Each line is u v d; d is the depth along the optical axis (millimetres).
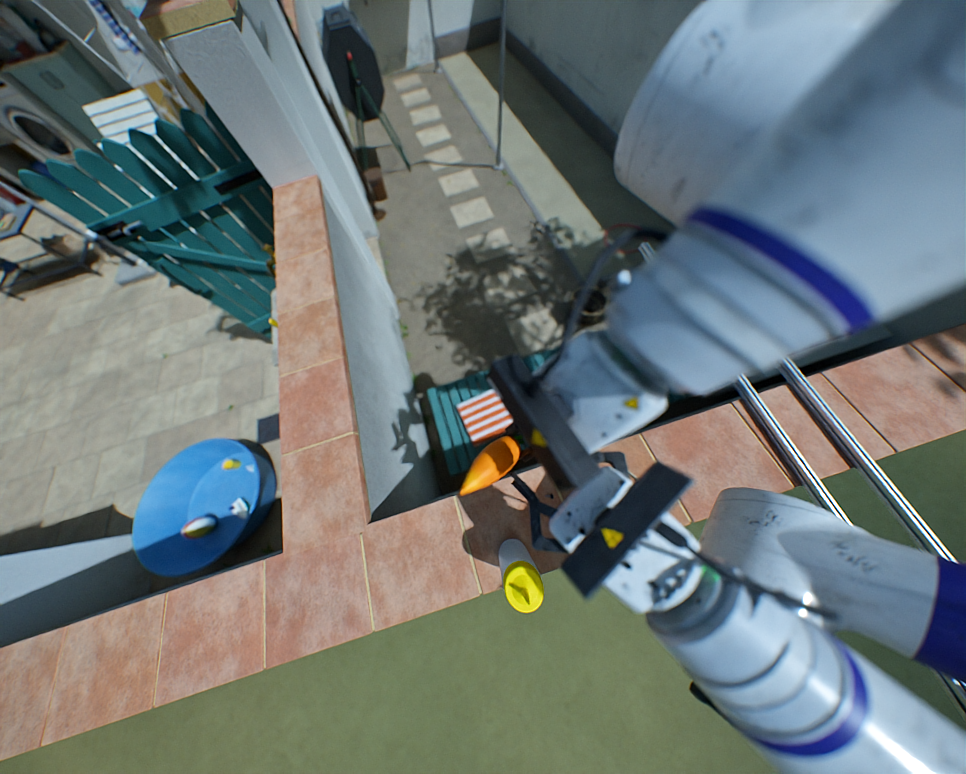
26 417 2013
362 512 547
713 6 141
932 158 59
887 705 114
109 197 1010
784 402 540
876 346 1292
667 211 195
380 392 976
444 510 532
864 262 71
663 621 168
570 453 148
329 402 650
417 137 2890
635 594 174
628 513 157
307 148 991
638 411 147
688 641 149
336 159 1773
